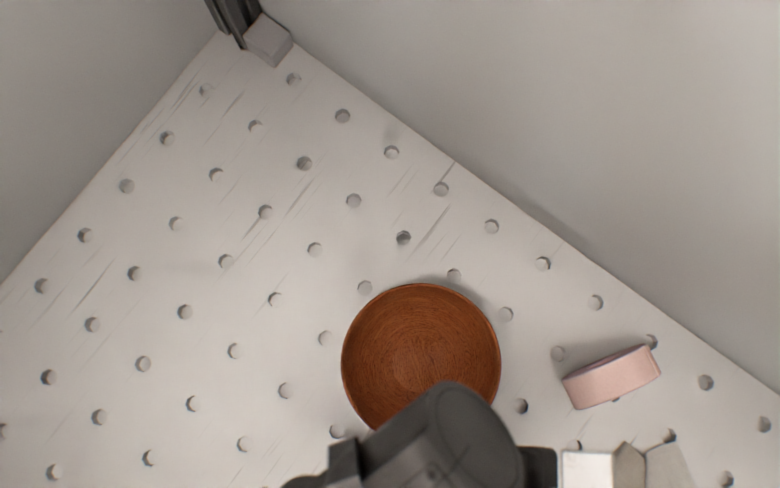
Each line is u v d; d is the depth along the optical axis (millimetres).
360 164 708
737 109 353
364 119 714
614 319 687
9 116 556
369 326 658
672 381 679
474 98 546
